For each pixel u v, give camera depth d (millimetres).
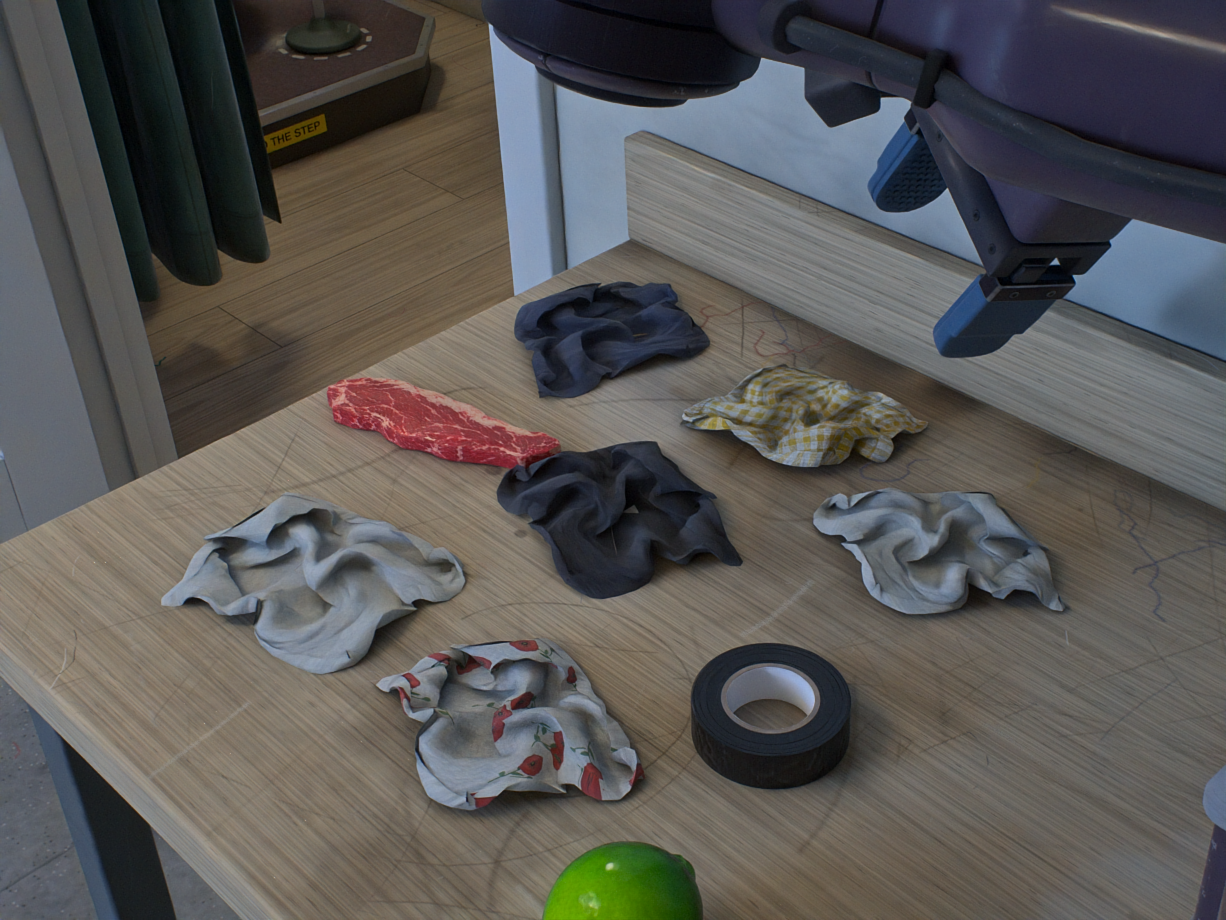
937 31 370
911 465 847
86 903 1732
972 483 832
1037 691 712
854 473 843
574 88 407
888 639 741
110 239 1979
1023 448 855
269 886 642
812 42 374
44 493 2017
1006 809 659
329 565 777
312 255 2843
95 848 890
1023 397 867
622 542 803
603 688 722
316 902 635
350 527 812
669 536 806
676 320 960
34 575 801
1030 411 867
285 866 650
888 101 870
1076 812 657
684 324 956
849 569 781
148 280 2338
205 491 851
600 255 1039
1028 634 741
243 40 3313
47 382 1952
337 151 3174
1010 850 643
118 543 818
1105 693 710
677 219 1010
